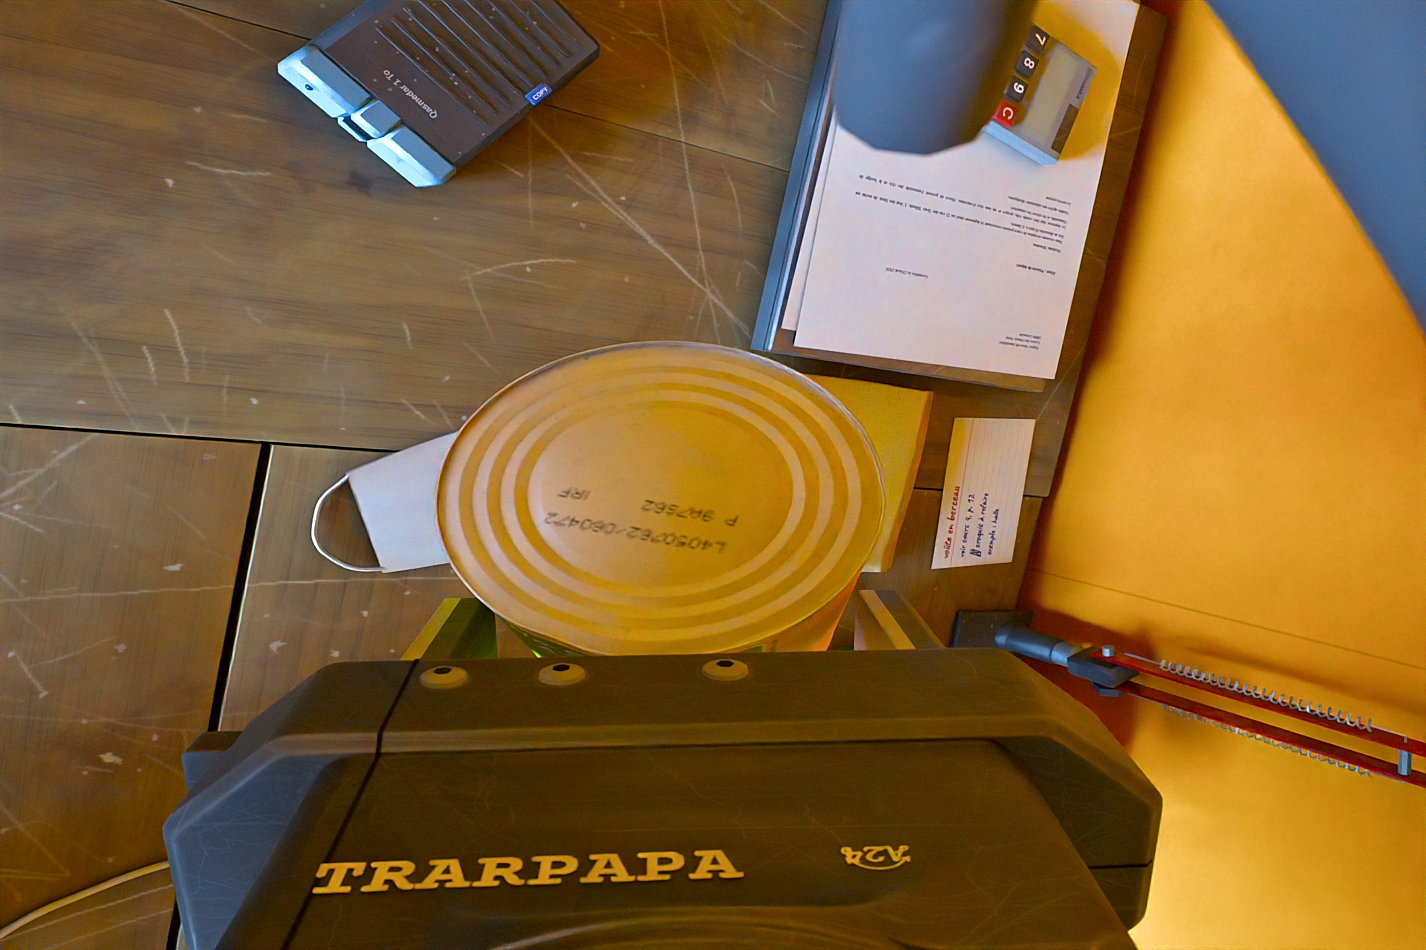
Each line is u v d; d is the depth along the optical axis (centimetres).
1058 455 77.8
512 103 48.5
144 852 48.4
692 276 58.2
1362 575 63.0
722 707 14.1
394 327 50.0
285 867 11.1
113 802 47.3
